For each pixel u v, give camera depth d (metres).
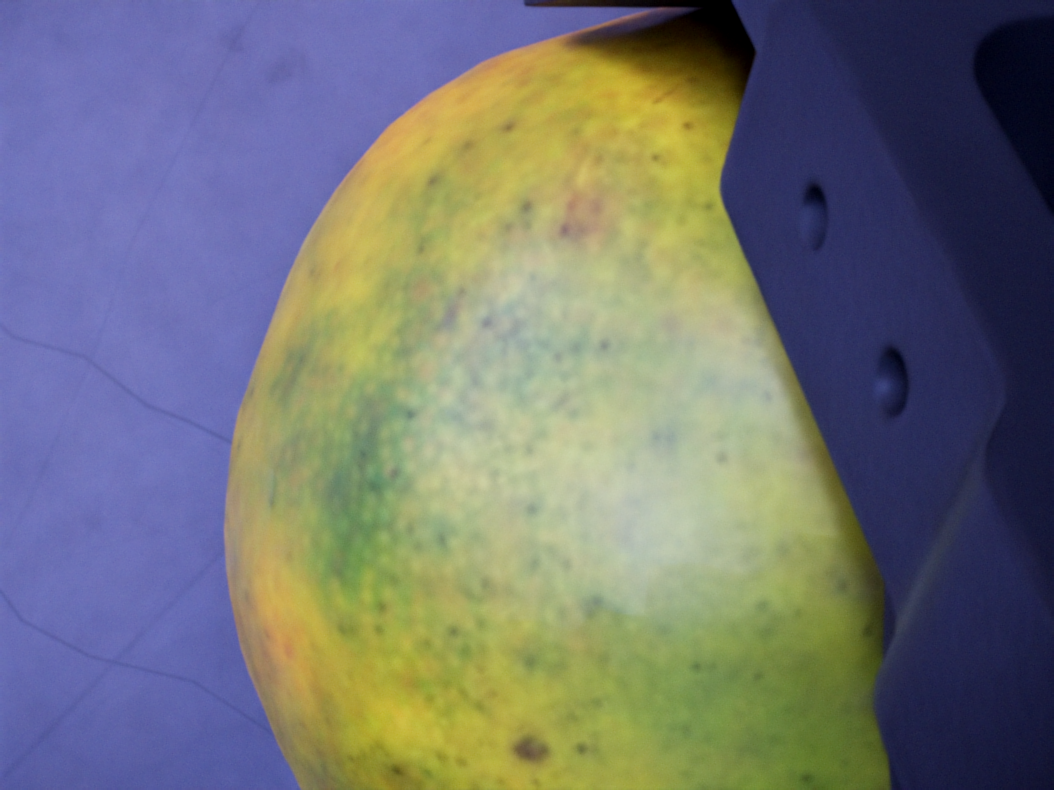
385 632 0.128
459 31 0.180
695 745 0.124
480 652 0.125
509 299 0.127
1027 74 0.080
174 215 0.166
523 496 0.123
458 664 0.126
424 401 0.128
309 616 0.133
